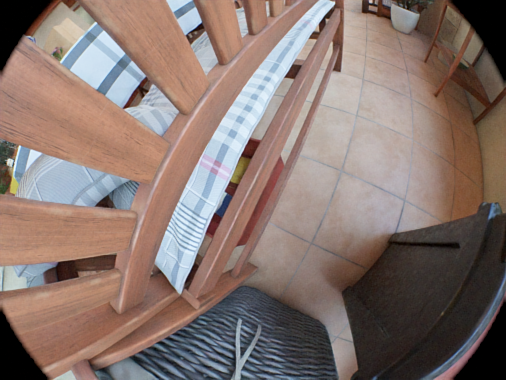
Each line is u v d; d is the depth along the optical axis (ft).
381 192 1.639
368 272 1.421
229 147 0.685
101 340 0.207
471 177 0.936
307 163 2.076
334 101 2.141
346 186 1.829
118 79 1.068
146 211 0.393
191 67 0.313
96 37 0.571
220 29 0.298
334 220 1.790
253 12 0.339
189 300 0.774
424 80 1.514
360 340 0.595
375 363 0.314
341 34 1.457
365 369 0.323
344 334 1.317
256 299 1.603
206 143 0.541
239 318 1.116
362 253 1.564
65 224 0.169
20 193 0.180
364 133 1.874
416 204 1.399
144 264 0.455
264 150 0.841
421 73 1.548
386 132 1.747
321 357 0.841
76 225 0.196
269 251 1.969
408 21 1.258
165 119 0.610
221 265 0.894
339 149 1.962
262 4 0.335
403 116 1.664
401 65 1.765
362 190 1.741
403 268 0.873
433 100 1.415
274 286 1.828
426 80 1.492
